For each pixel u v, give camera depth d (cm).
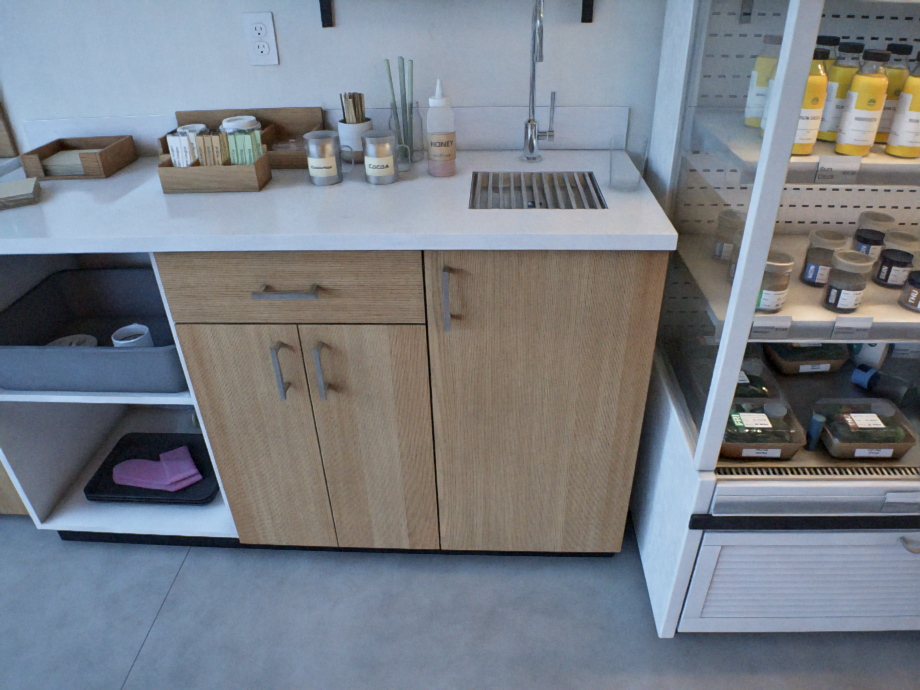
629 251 111.4
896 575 125.5
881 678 132.9
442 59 145.1
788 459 125.0
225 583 158.8
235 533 157.9
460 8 139.2
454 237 109.3
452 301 118.2
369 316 120.7
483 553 164.9
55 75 149.7
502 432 134.2
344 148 144.6
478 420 132.7
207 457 178.3
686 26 119.6
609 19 139.0
